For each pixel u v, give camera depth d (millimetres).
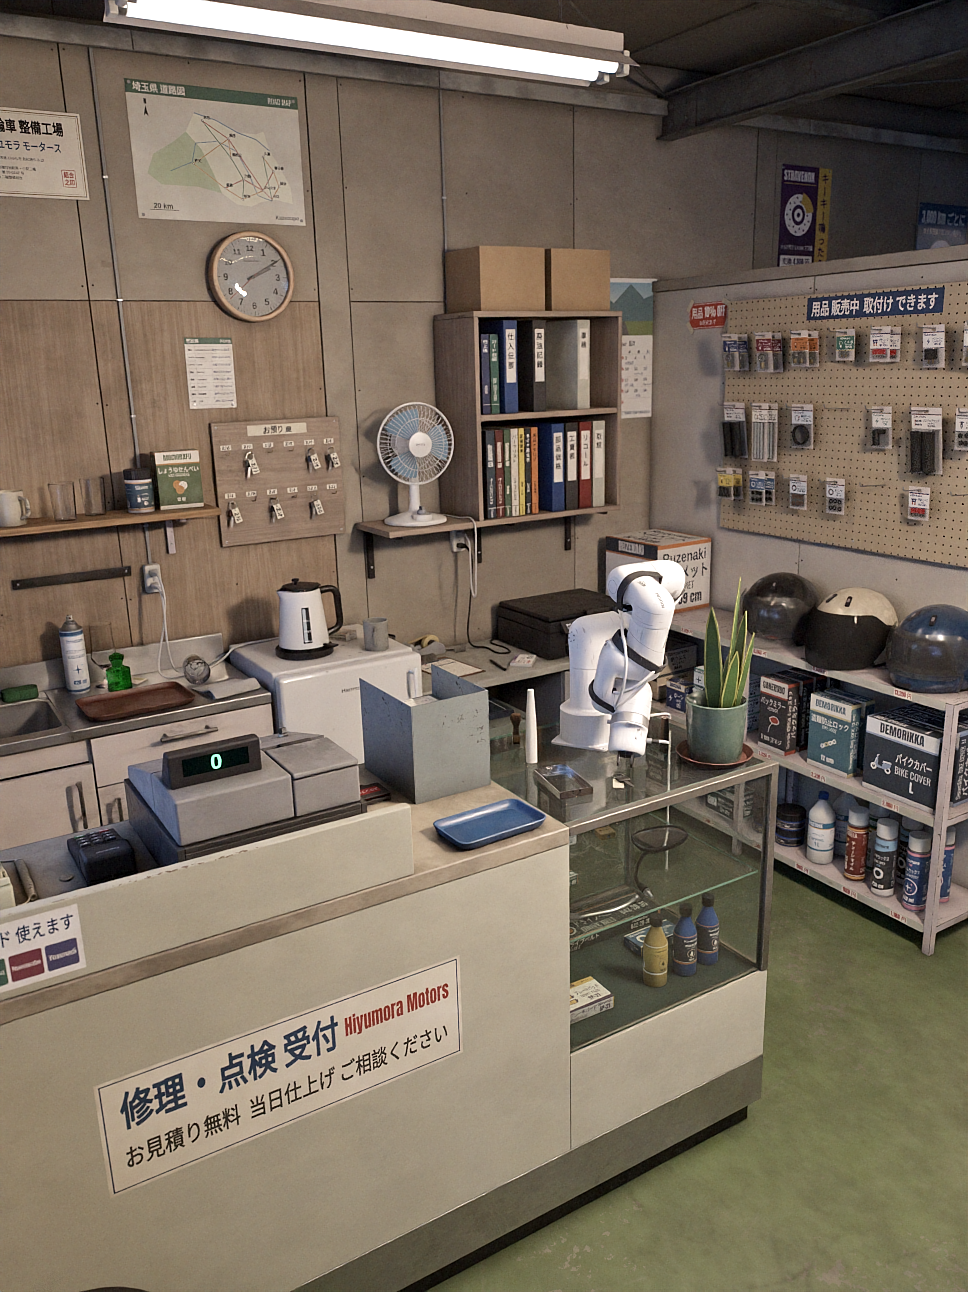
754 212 4177
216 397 3206
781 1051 2638
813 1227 2106
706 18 3272
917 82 3628
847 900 3352
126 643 3227
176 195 3019
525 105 3542
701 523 3975
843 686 3516
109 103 2877
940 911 3100
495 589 3912
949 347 2958
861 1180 2221
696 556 3901
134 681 3159
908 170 4581
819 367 3356
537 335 3466
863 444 3260
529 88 3496
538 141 3598
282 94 3115
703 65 3806
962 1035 2679
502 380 3450
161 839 1705
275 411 3316
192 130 3003
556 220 3704
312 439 3384
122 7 2034
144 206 2980
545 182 3647
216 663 3285
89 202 2905
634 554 3903
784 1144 2328
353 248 3334
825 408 3224
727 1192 2200
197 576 3300
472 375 3373
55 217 2869
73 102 2831
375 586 3642
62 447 3007
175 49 2902
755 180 4140
